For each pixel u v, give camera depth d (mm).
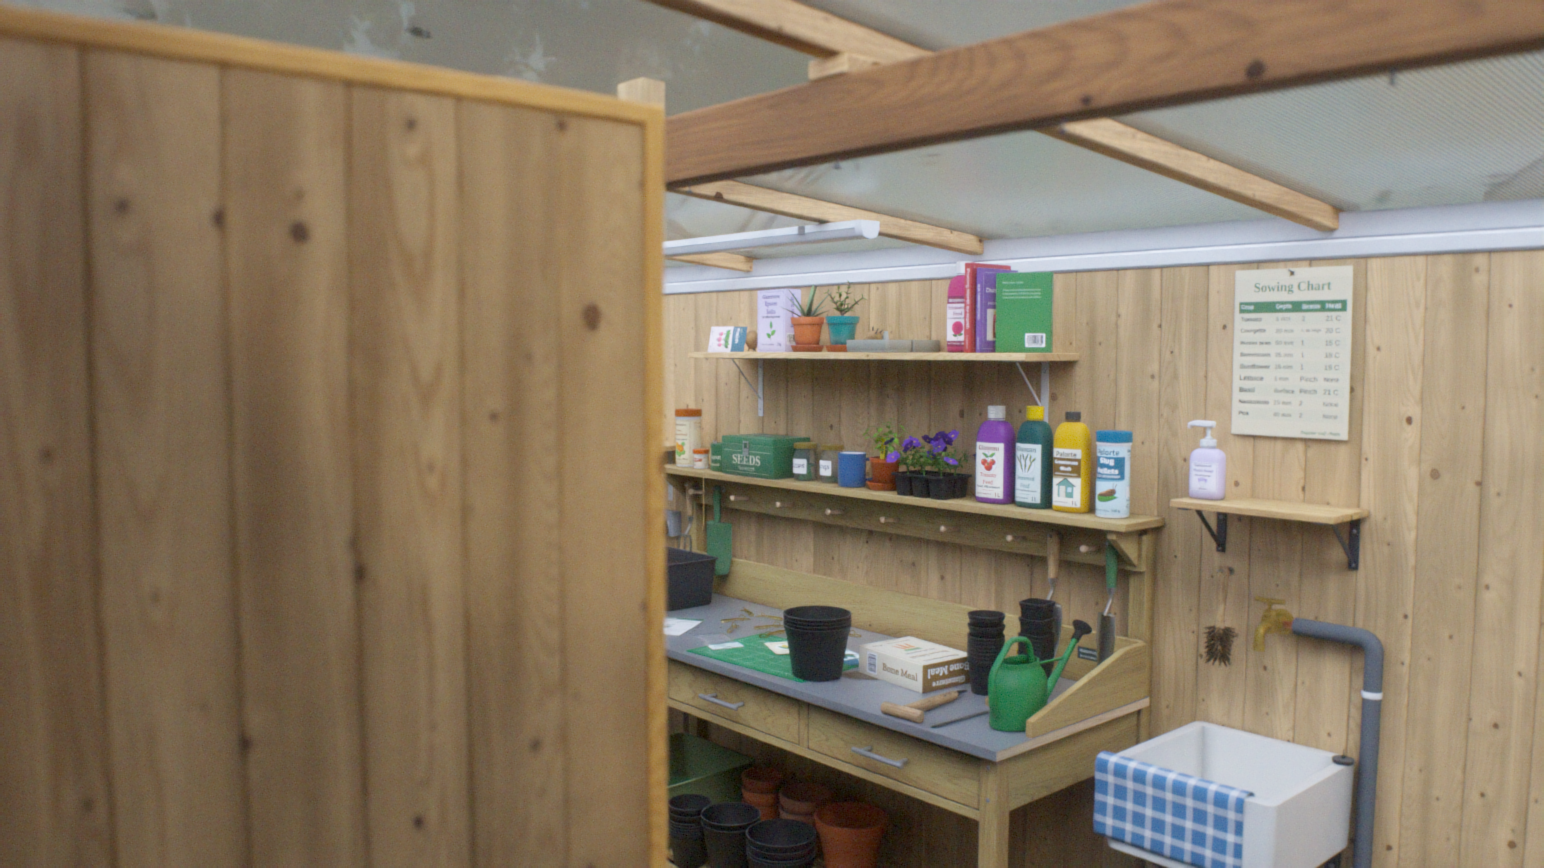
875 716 2762
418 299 1001
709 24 1625
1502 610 2330
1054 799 3180
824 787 3712
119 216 844
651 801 1191
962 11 1510
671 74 1884
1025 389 3196
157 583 875
